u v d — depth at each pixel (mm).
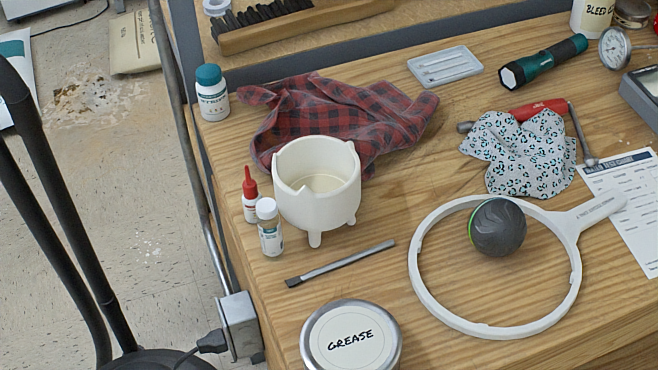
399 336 808
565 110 1100
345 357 794
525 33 1270
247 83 1234
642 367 1517
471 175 1044
